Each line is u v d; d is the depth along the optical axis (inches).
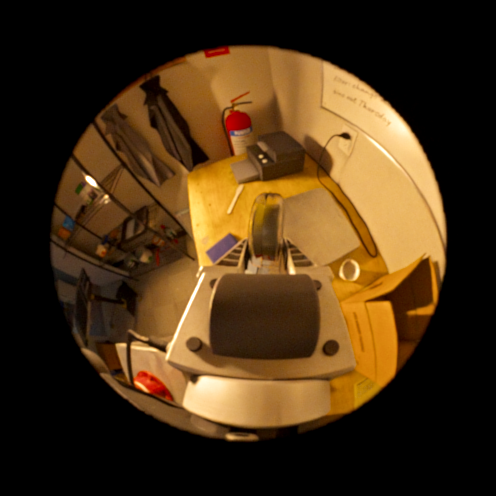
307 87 13.26
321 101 13.02
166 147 26.07
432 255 6.29
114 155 21.02
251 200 22.32
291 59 9.26
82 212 19.23
